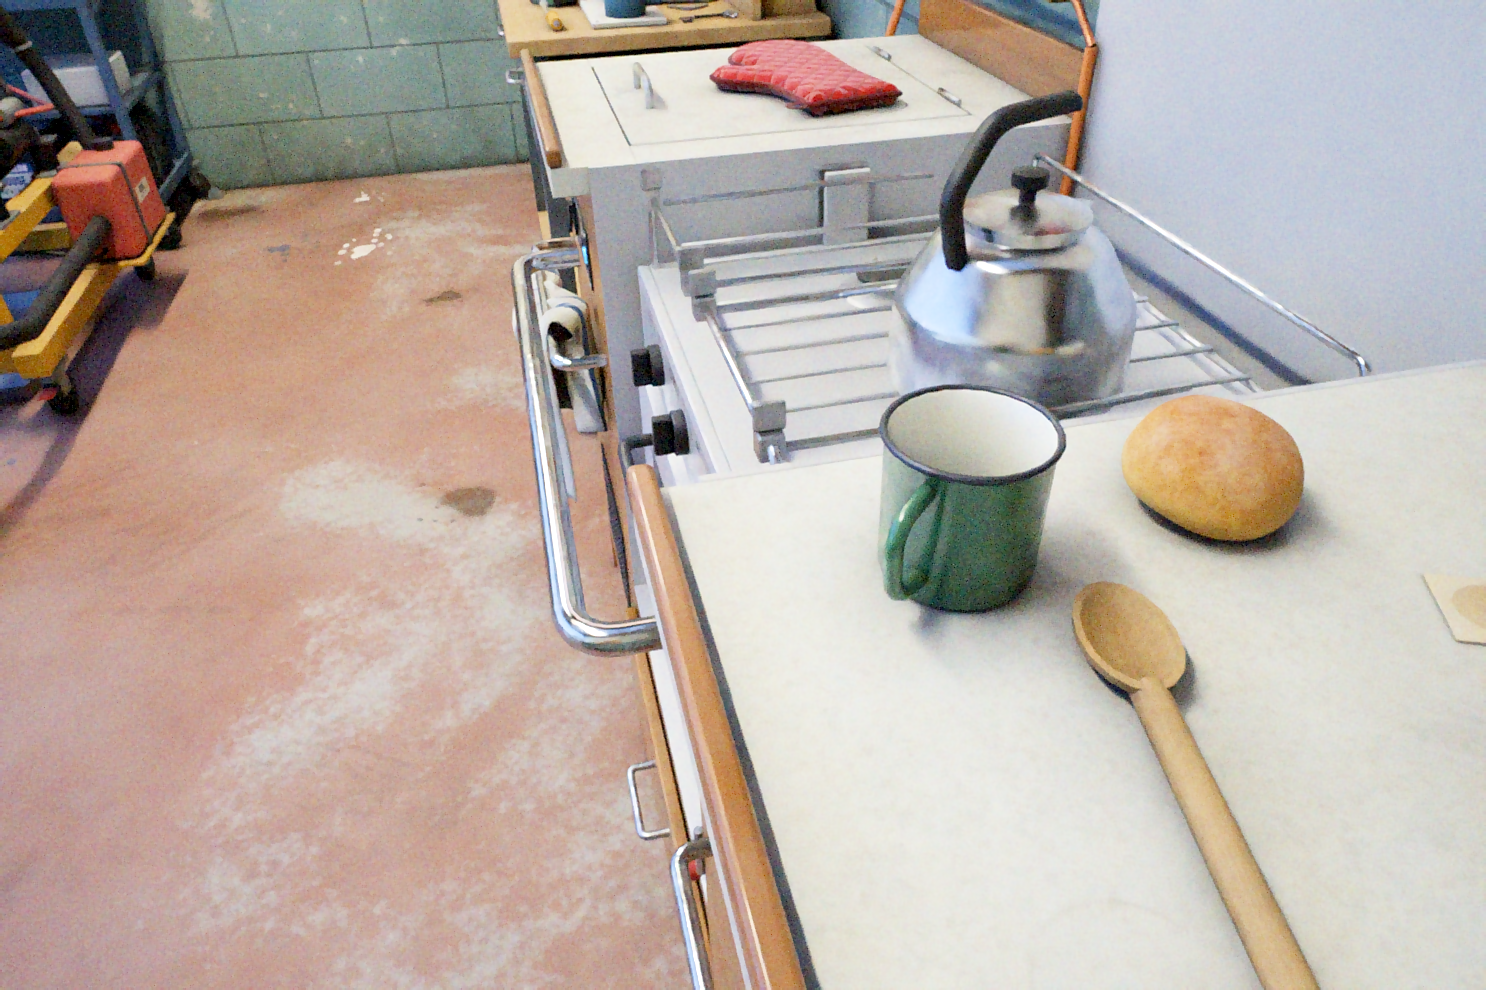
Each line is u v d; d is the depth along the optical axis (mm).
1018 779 404
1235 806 391
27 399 2500
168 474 2219
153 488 2177
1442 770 403
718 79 1255
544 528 698
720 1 2091
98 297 2650
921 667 455
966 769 408
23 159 3115
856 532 536
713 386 870
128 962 1302
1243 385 796
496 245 3259
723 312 816
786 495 564
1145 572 504
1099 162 1115
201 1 3409
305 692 1680
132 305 2944
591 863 1405
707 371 892
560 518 702
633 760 1550
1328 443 595
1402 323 758
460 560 1955
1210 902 358
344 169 3812
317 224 3448
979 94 1237
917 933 351
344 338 2741
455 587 1890
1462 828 381
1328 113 796
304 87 3626
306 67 3591
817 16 1944
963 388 497
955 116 1166
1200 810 373
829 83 1183
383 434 2336
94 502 2139
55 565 1969
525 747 1576
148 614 1847
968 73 1322
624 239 1092
